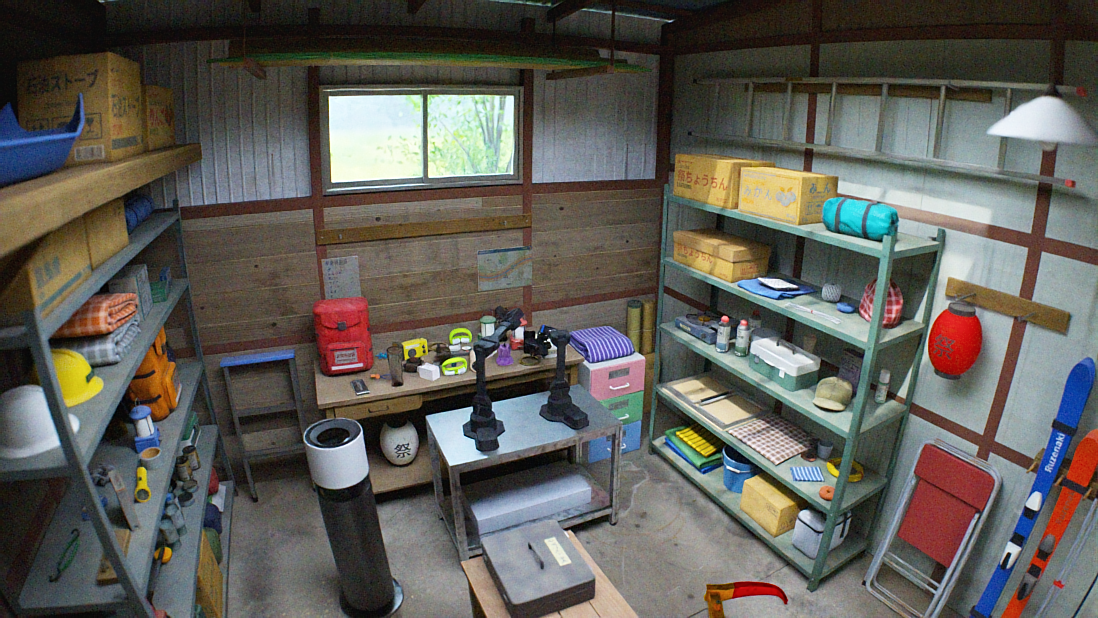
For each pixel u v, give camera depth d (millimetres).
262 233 2730
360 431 2066
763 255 2931
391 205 3068
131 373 1503
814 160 2821
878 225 2102
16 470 898
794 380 2555
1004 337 1985
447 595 2344
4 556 960
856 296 2664
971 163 2060
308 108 2712
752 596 2398
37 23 1458
